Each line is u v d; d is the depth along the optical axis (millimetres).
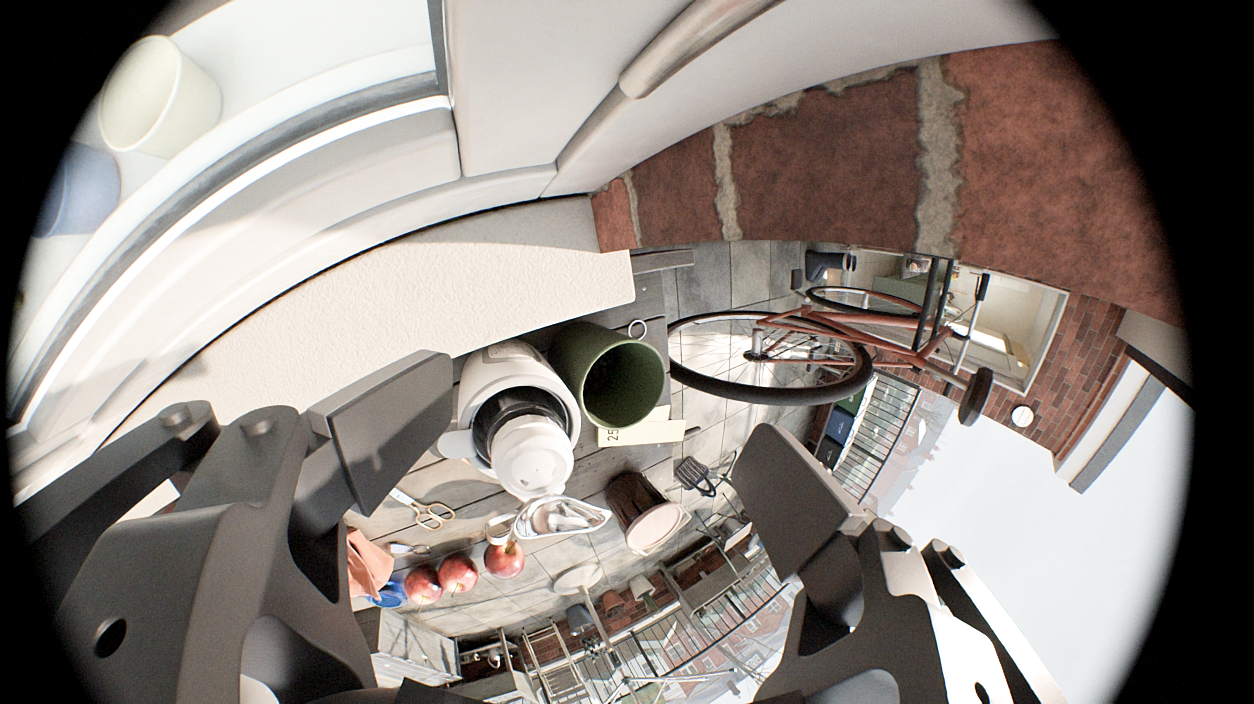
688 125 71
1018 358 1074
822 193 54
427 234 149
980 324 1917
